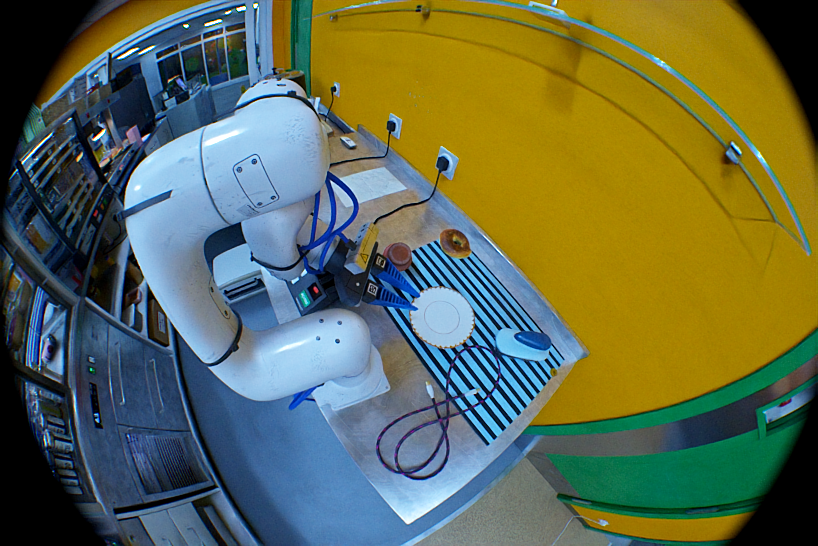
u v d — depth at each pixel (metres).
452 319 0.544
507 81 0.406
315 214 0.297
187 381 0.920
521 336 0.470
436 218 0.754
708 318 0.213
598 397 0.521
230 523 0.441
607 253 0.403
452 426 0.414
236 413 0.933
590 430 0.559
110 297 0.504
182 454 0.503
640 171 0.277
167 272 0.101
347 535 0.661
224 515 0.460
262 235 0.231
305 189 0.144
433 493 0.323
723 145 0.111
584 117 0.320
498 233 0.659
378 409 0.414
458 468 0.360
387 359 0.478
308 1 0.855
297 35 1.296
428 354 0.496
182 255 0.112
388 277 0.462
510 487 0.936
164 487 0.263
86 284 0.303
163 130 1.242
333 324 0.223
